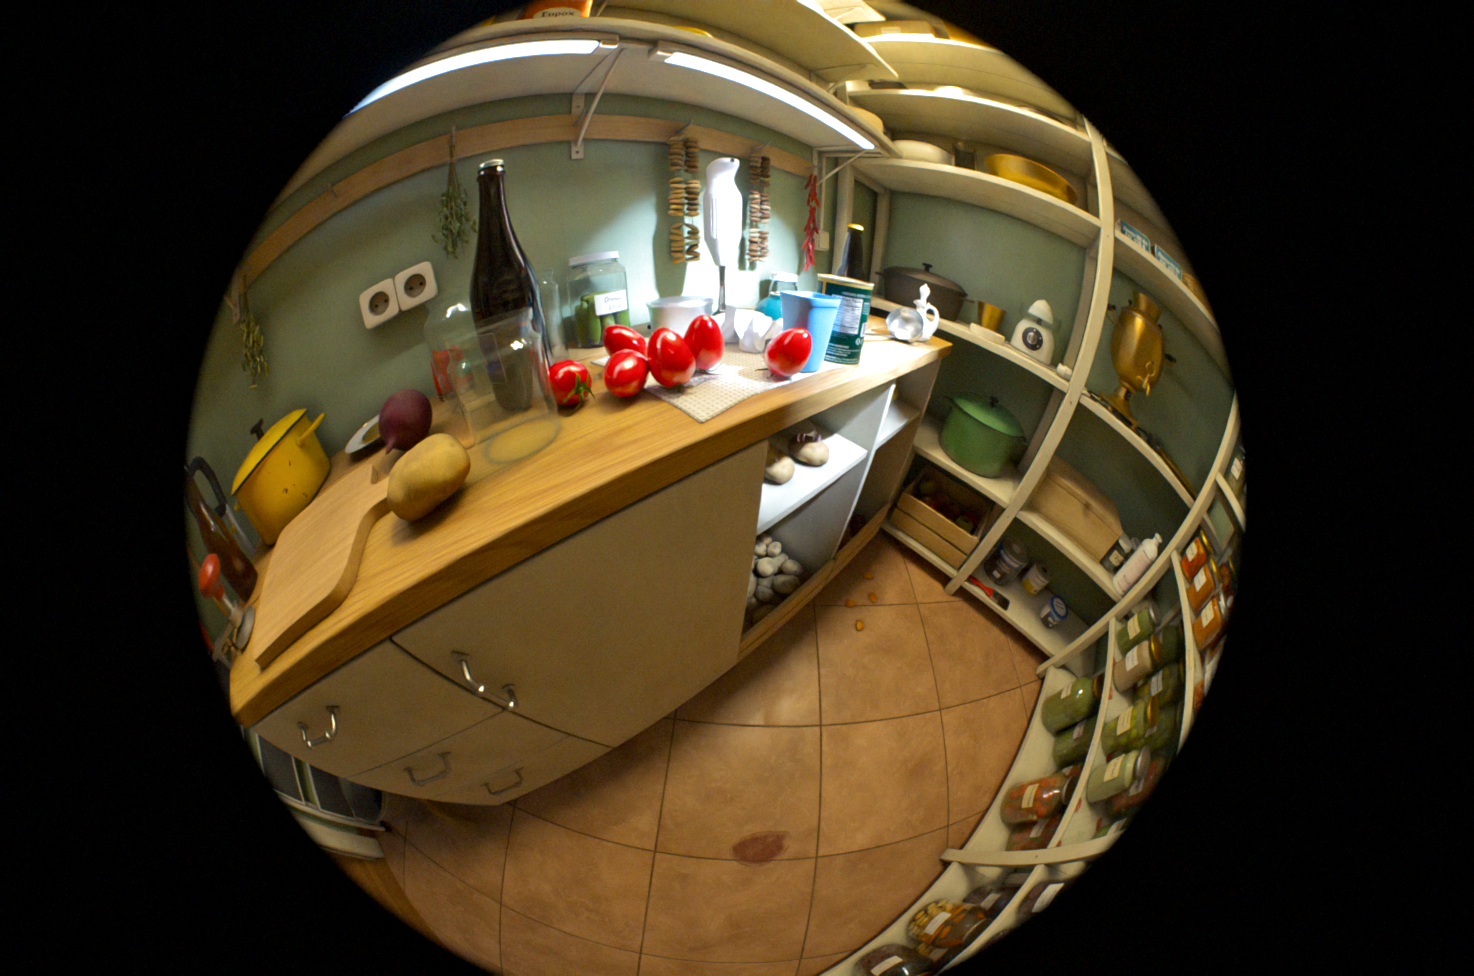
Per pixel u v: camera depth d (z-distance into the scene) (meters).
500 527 0.189
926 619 0.969
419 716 0.188
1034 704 0.607
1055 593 0.842
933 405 1.109
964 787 0.487
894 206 0.770
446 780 0.258
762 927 0.256
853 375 0.390
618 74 0.174
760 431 0.315
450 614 0.182
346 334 0.234
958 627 0.923
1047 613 0.737
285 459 0.147
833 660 0.897
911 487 1.116
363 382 0.300
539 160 0.285
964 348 0.891
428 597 0.162
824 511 0.862
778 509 0.532
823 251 0.815
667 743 0.717
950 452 0.887
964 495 1.114
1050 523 0.654
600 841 0.469
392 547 0.168
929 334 0.588
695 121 0.363
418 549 0.170
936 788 0.518
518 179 0.290
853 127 0.332
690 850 0.473
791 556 1.079
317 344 0.191
